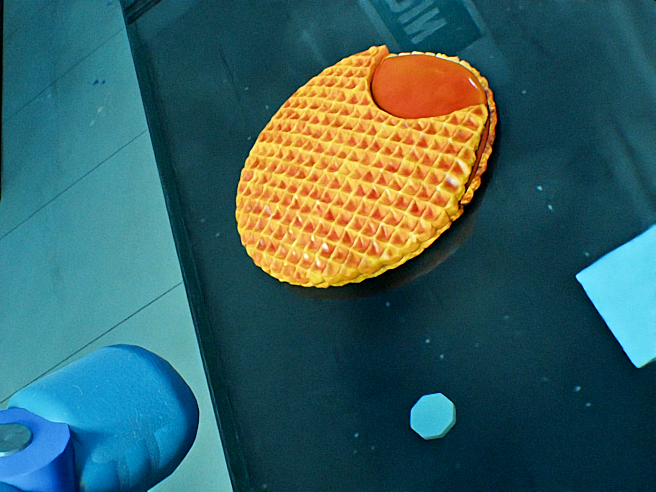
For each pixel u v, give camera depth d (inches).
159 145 12.23
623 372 6.76
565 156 8.27
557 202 8.04
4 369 83.23
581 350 7.09
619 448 6.45
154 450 4.39
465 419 7.39
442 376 7.77
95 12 116.75
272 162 9.72
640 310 6.96
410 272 8.64
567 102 8.62
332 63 11.25
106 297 79.93
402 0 11.13
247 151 11.27
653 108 7.95
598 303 7.23
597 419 6.68
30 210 97.04
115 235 84.52
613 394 6.72
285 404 8.64
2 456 3.90
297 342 9.00
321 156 9.22
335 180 8.91
